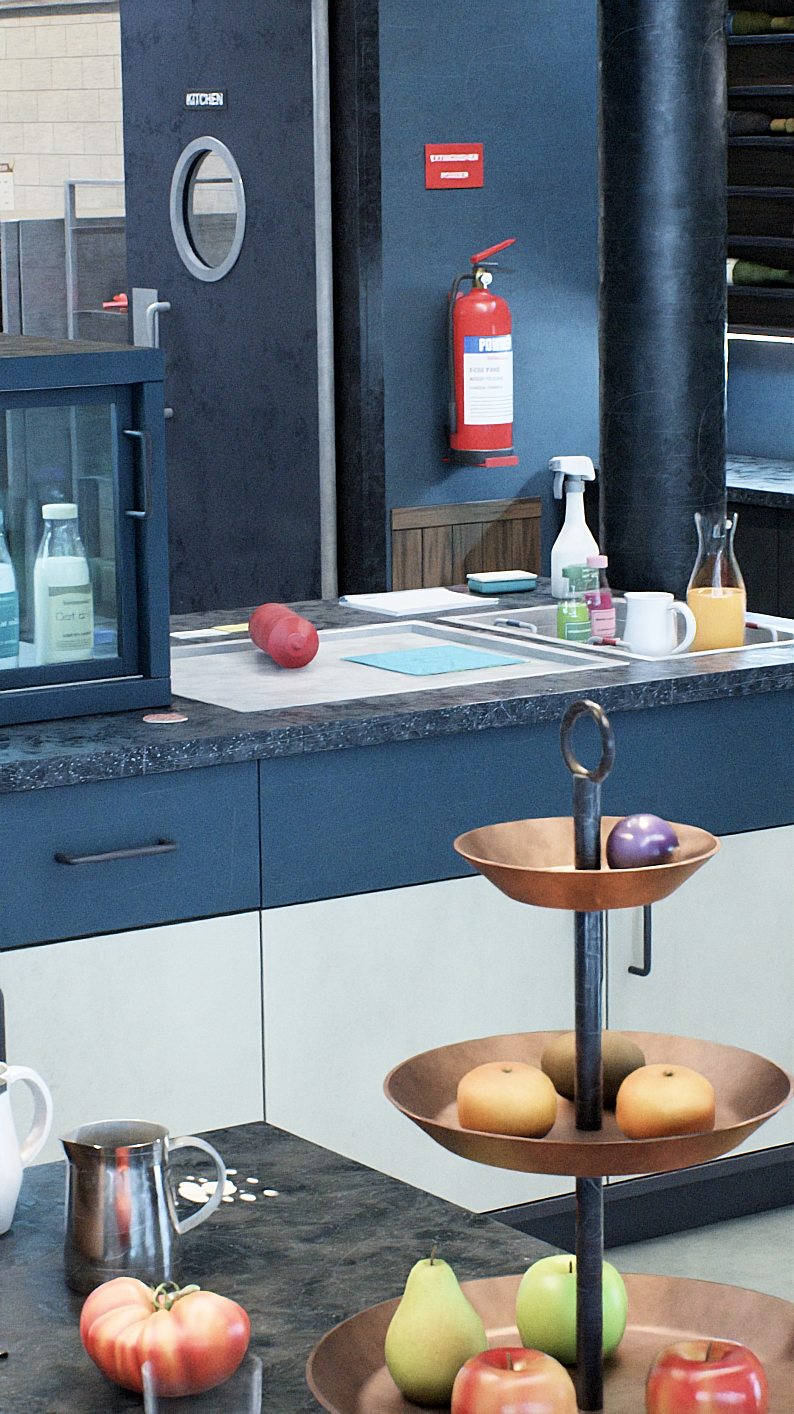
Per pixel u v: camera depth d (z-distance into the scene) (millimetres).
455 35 8094
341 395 8140
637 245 6152
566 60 8278
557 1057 2202
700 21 6092
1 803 4653
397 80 8022
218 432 8522
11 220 9860
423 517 8214
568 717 2134
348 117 7994
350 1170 2840
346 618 5884
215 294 8466
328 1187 2796
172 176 8575
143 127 8665
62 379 4876
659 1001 5337
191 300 8562
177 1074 4869
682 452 6205
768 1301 2308
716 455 6246
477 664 5439
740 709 5345
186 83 8474
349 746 4928
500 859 2171
